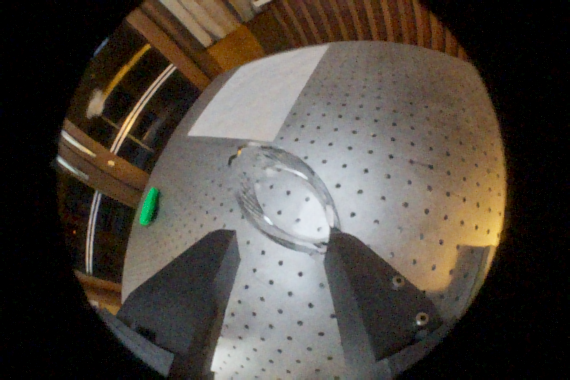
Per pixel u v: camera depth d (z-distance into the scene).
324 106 0.222
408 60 0.182
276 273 0.155
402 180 0.134
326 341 0.099
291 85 0.286
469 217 0.077
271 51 1.027
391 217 0.127
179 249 0.244
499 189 0.051
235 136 0.292
